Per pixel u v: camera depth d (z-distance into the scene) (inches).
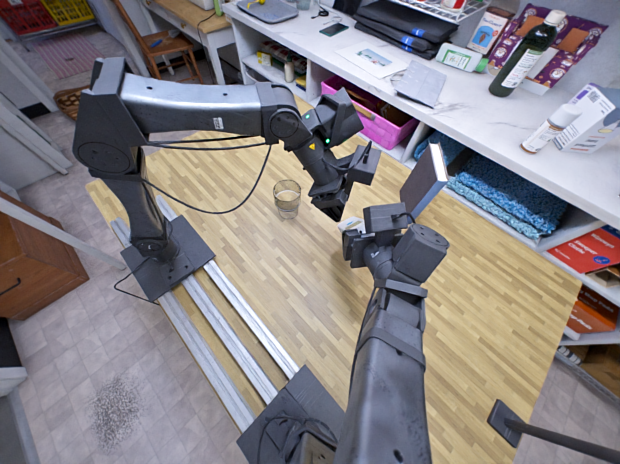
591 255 28.29
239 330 22.58
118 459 39.22
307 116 15.09
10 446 39.47
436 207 31.31
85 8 115.47
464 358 22.17
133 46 88.25
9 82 73.52
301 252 27.09
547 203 32.25
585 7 30.21
